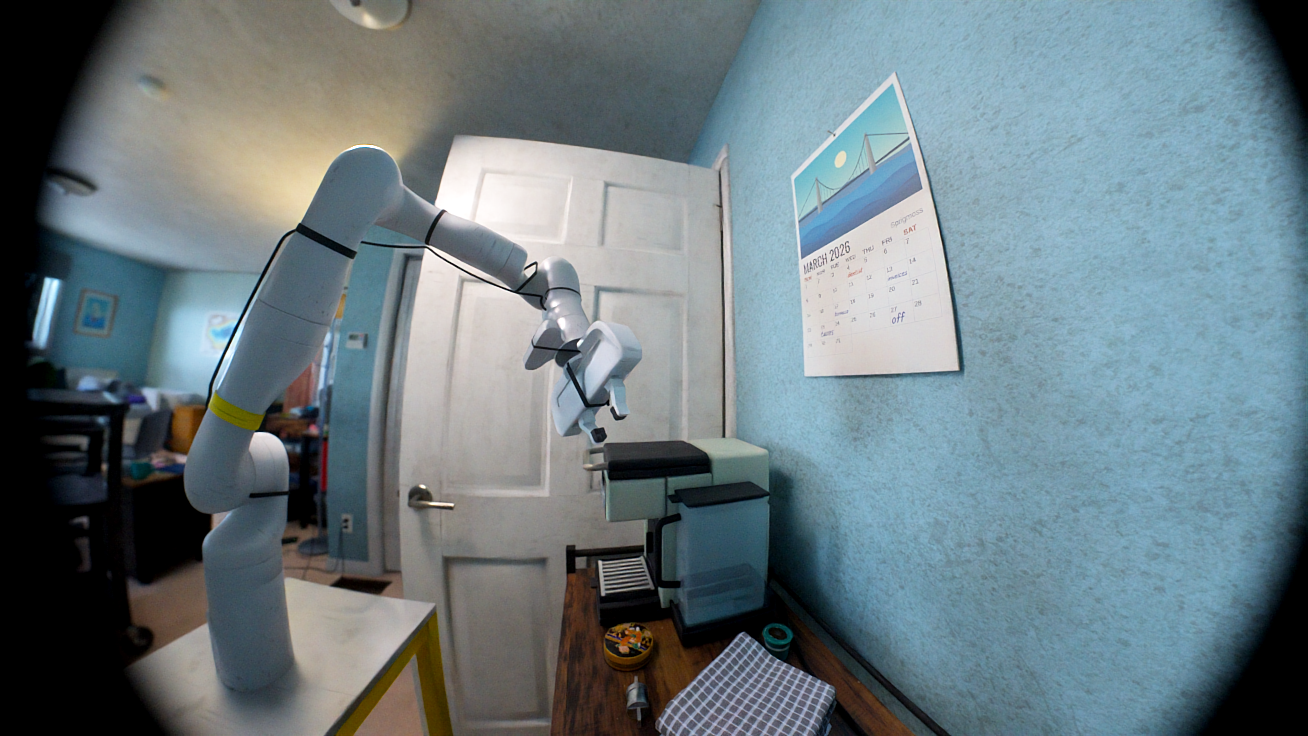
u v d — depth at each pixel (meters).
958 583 0.265
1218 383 0.104
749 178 0.861
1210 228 0.108
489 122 1.255
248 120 0.914
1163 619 0.102
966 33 0.270
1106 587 0.144
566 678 0.332
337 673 0.247
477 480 0.729
